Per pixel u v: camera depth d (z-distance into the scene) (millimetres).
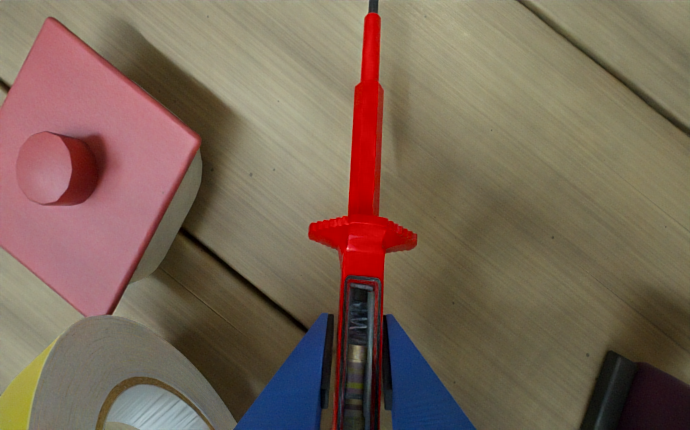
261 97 217
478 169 215
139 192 178
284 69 217
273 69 217
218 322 217
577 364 214
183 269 218
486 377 215
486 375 215
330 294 216
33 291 219
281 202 217
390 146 216
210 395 208
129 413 177
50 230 179
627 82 216
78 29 219
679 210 213
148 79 218
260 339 217
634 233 213
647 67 213
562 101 214
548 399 214
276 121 217
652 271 213
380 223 140
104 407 145
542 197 214
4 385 220
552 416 214
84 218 179
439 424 114
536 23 214
